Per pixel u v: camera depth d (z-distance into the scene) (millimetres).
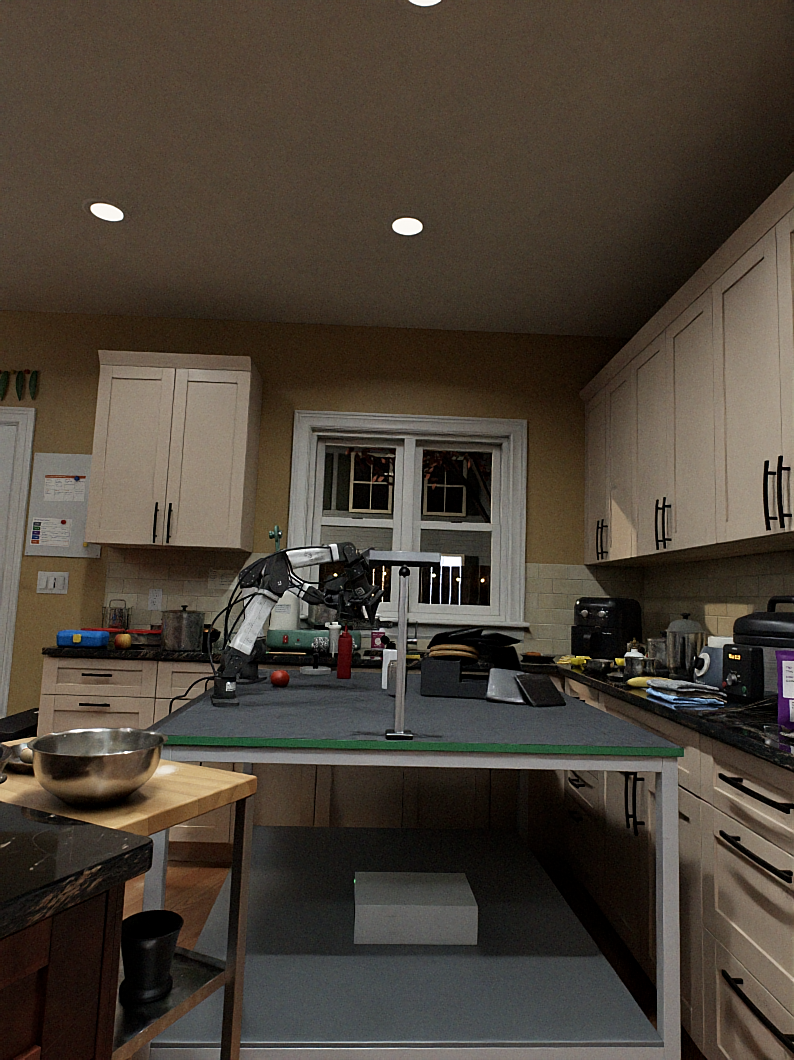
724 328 2251
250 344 3780
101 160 2419
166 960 1047
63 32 1866
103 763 915
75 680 2970
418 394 3771
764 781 1435
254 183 2521
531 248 2911
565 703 2141
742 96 2008
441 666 2238
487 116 2129
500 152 2297
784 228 1913
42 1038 629
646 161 2316
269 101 2099
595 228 2738
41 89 2083
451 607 3691
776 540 2062
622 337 3835
